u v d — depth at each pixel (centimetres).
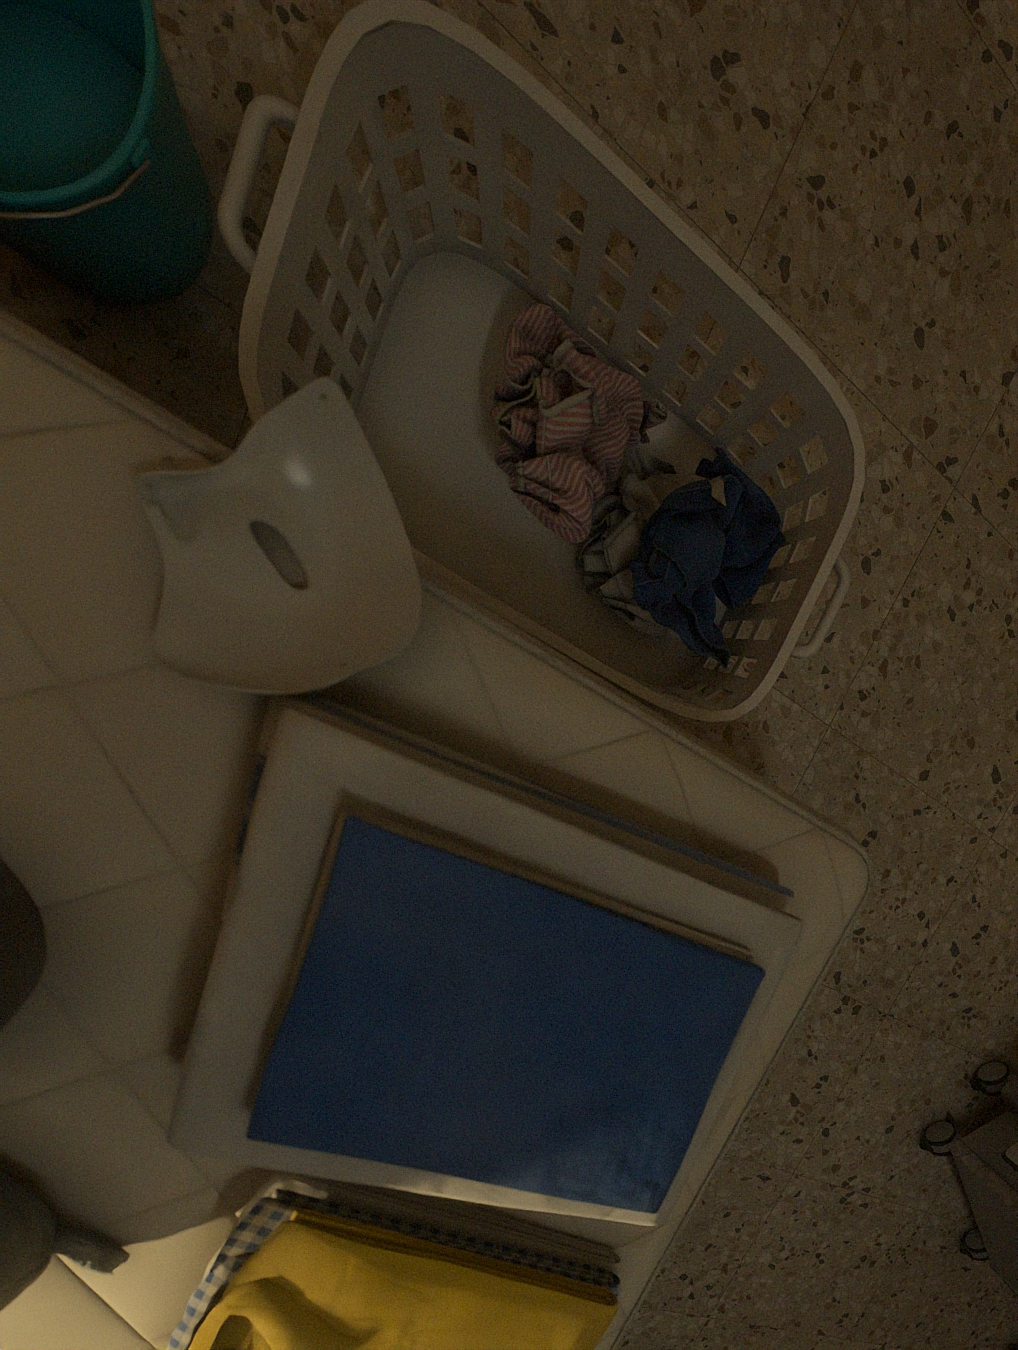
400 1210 61.4
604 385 81.2
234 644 43.7
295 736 40.1
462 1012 45.7
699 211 88.7
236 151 57.6
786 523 105.4
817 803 123.8
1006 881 144.4
